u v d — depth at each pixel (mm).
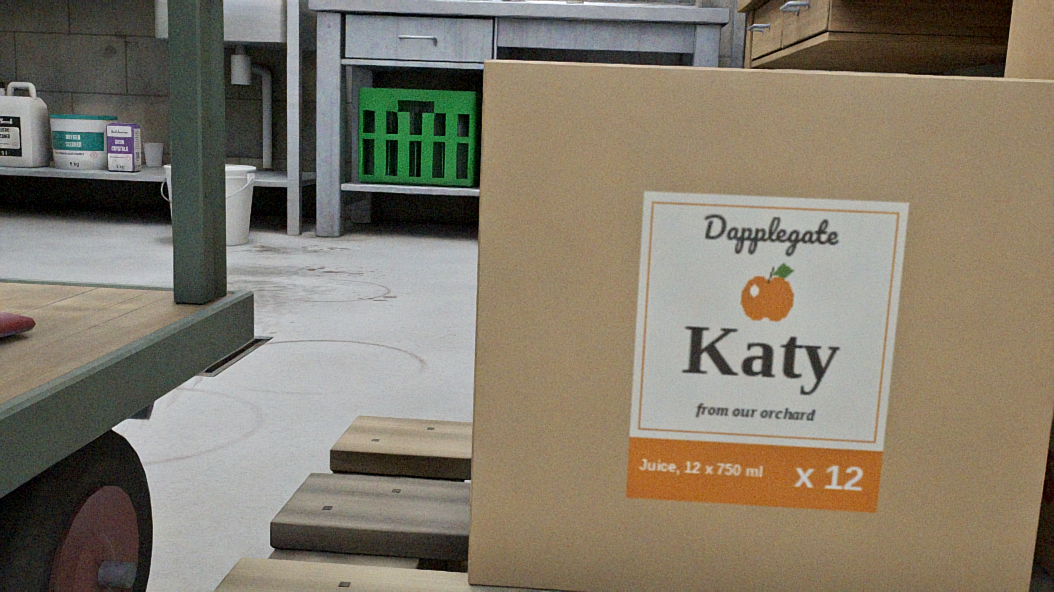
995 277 536
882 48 2074
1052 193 527
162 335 655
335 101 3297
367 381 1591
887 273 540
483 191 546
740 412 558
